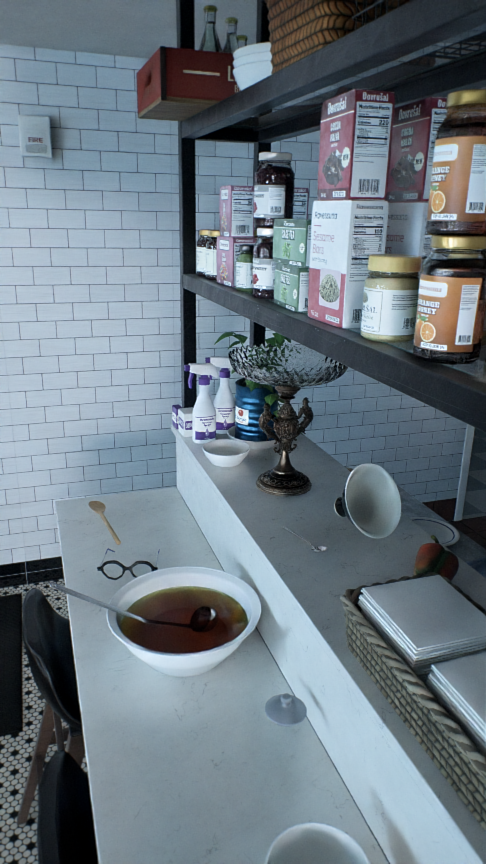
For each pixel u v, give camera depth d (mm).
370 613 938
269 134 1712
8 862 1850
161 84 1394
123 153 2732
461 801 743
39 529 3132
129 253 2865
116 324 2943
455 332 758
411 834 837
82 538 1766
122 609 1326
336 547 1298
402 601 932
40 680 1440
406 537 1344
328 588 1155
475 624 884
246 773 1038
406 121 1014
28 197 2669
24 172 2637
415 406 3612
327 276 1027
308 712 1148
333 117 970
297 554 1268
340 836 857
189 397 1962
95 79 2615
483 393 654
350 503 1383
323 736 1091
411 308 888
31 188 2664
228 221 1492
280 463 1564
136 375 3047
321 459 1762
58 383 2943
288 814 970
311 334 1037
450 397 705
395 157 1053
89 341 2929
